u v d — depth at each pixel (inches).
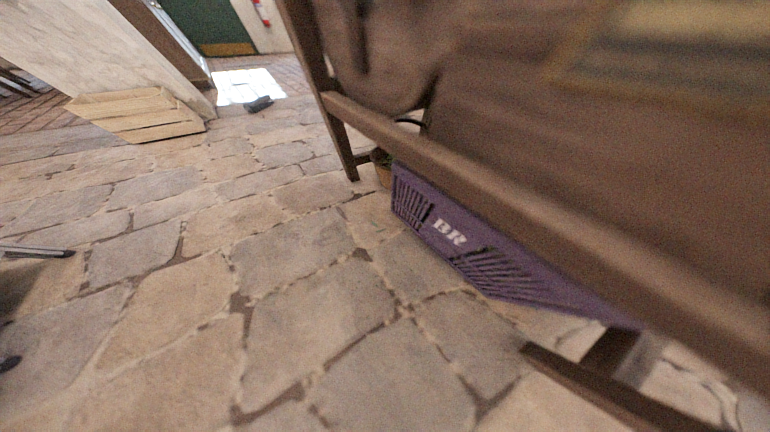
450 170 7.62
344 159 23.85
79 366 14.01
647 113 3.66
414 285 18.24
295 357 14.36
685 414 7.02
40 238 22.19
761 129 2.89
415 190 14.35
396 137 9.54
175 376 13.66
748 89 2.77
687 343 4.40
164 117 36.78
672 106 3.39
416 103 9.15
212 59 119.31
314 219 24.29
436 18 5.72
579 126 4.59
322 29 11.39
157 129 37.83
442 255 19.10
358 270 19.35
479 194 7.09
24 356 14.41
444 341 15.07
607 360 10.57
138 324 15.93
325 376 13.66
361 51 9.18
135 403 12.70
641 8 3.04
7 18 26.30
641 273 4.36
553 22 3.91
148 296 17.53
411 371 13.81
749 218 3.46
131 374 13.74
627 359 10.20
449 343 14.98
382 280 18.65
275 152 36.45
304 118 48.65
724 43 2.71
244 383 13.37
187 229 23.22
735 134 3.08
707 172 3.52
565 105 4.56
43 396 12.90
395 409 12.47
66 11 27.78
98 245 21.50
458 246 14.62
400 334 15.44
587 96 4.17
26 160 34.71
